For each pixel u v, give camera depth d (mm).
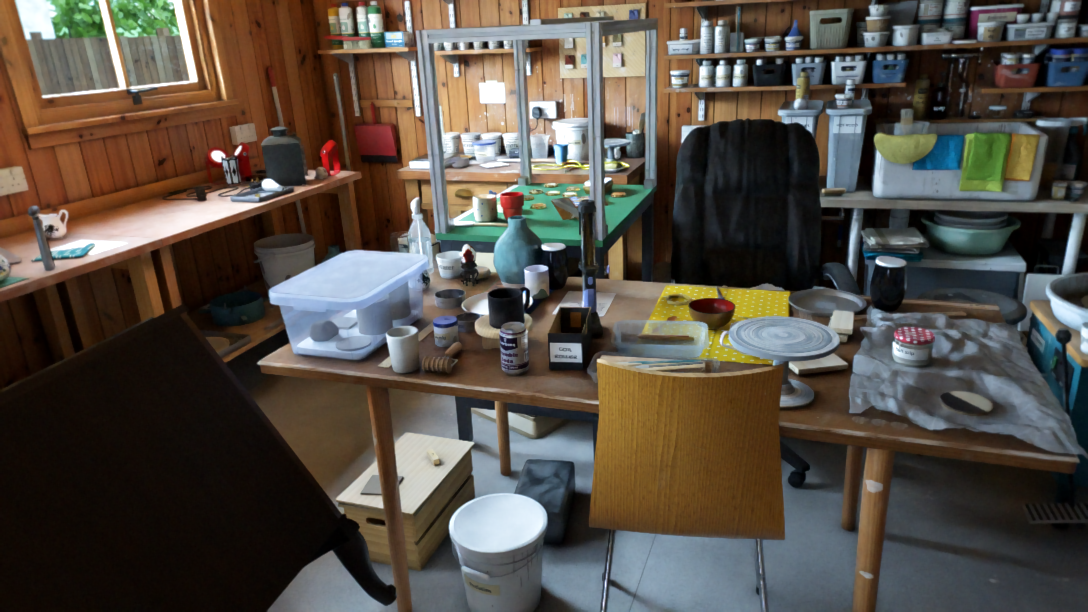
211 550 1523
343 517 1835
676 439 1571
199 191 3362
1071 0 3157
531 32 2386
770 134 2884
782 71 3562
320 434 3172
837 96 3409
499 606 2101
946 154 3177
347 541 1822
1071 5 3162
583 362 1853
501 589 2076
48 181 3052
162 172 3552
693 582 2251
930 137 3173
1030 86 3282
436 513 2420
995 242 3313
